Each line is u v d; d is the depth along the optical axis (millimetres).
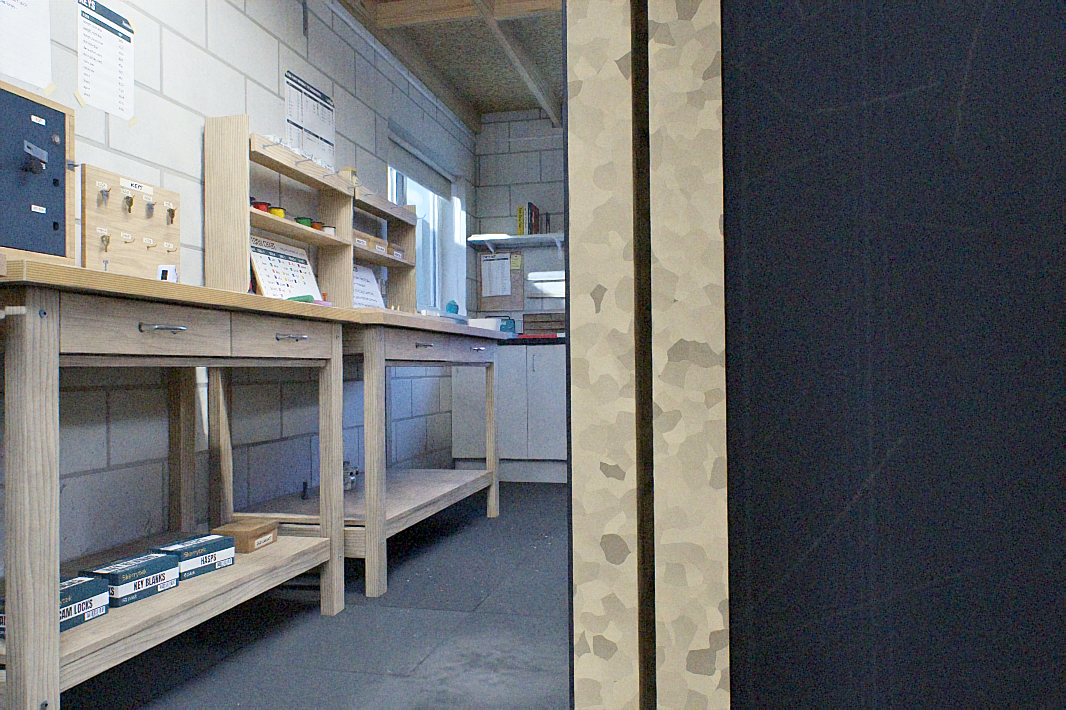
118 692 1765
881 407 97
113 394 2221
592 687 90
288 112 3153
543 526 3571
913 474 96
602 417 90
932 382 96
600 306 90
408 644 2054
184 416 2442
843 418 98
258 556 2081
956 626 95
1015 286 94
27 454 1286
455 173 5337
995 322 94
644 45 98
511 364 4951
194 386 2491
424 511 2914
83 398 2116
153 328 1539
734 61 102
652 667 97
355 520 2576
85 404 2122
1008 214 94
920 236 96
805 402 99
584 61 91
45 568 1317
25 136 1642
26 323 1288
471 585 2609
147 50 2373
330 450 2307
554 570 2791
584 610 91
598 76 91
